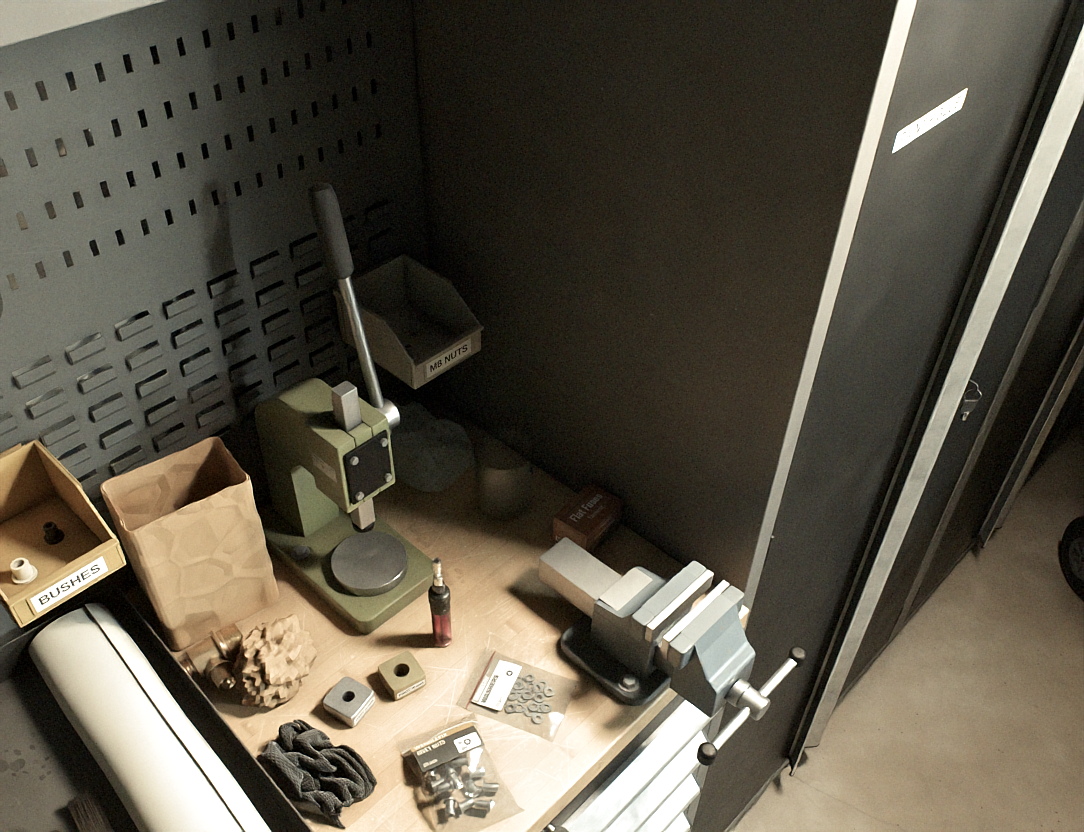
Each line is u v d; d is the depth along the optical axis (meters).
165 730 0.963
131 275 0.955
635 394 1.098
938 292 1.112
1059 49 0.982
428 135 1.131
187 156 0.936
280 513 1.205
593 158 0.965
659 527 1.190
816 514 1.200
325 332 1.180
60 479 0.950
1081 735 2.078
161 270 0.976
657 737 1.145
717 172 0.867
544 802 0.969
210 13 0.883
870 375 1.079
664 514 1.170
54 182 0.855
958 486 1.823
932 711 2.119
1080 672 2.192
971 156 0.964
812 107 0.772
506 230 1.116
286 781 0.984
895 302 1.016
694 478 1.098
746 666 0.999
